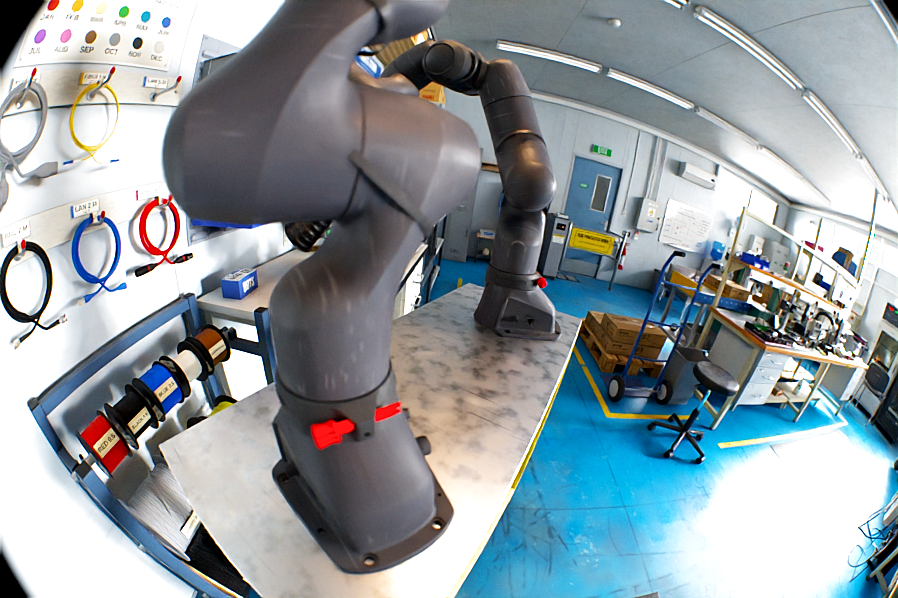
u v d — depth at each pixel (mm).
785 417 1893
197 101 101
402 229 214
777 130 2026
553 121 4273
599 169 4574
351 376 234
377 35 140
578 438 1665
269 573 180
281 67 112
